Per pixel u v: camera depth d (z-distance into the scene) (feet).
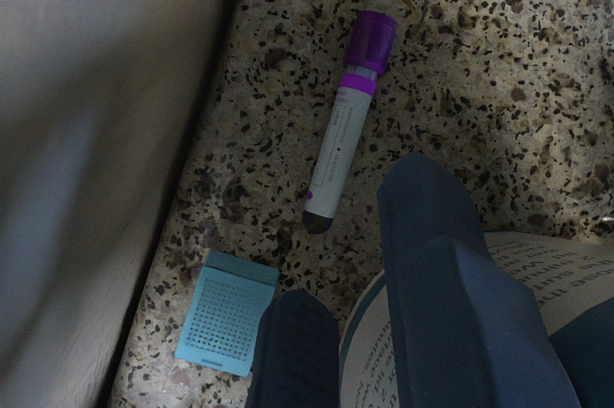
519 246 0.523
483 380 0.191
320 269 0.714
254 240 0.706
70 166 0.362
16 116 0.267
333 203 0.676
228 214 0.703
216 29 0.722
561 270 0.406
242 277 0.685
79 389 0.593
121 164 0.480
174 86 0.586
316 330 0.421
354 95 0.666
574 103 0.735
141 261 0.717
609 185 0.742
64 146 0.341
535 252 0.482
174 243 0.699
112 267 0.569
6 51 0.238
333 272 0.715
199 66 0.686
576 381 0.268
